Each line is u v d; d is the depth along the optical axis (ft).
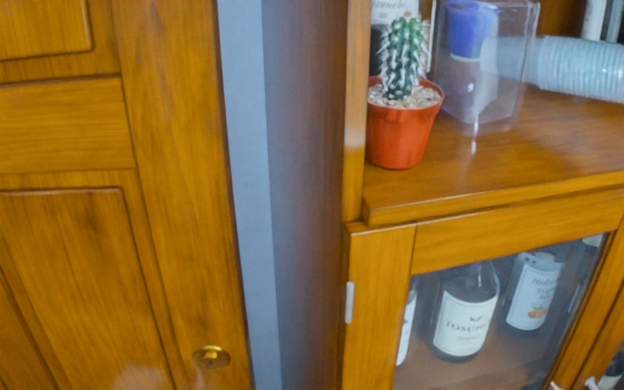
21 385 2.830
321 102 1.567
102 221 2.194
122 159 2.014
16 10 1.661
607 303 2.099
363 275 1.587
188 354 2.670
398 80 1.539
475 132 1.881
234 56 2.575
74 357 2.699
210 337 2.599
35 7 1.663
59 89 1.831
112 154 1.999
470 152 1.753
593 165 1.691
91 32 1.755
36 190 2.107
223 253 2.296
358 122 1.377
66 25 1.712
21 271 2.339
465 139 1.833
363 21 1.226
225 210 2.170
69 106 1.873
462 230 1.594
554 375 2.324
